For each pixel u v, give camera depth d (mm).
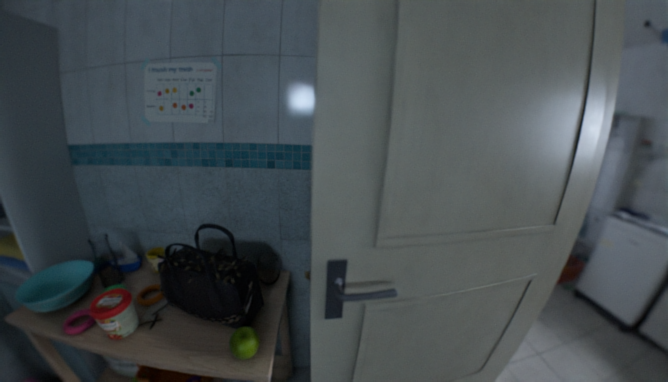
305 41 613
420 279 452
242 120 668
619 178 1457
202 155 689
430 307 489
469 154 380
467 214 420
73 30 498
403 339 513
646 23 578
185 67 598
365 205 376
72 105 576
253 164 714
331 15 278
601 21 335
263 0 563
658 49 1015
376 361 527
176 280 518
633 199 1364
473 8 299
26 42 392
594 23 332
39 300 430
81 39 514
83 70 548
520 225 463
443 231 422
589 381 792
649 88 1157
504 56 332
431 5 290
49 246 541
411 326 500
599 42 352
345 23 284
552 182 444
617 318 1090
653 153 1122
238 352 431
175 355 432
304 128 694
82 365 597
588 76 374
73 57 527
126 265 668
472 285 494
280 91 653
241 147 694
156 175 692
